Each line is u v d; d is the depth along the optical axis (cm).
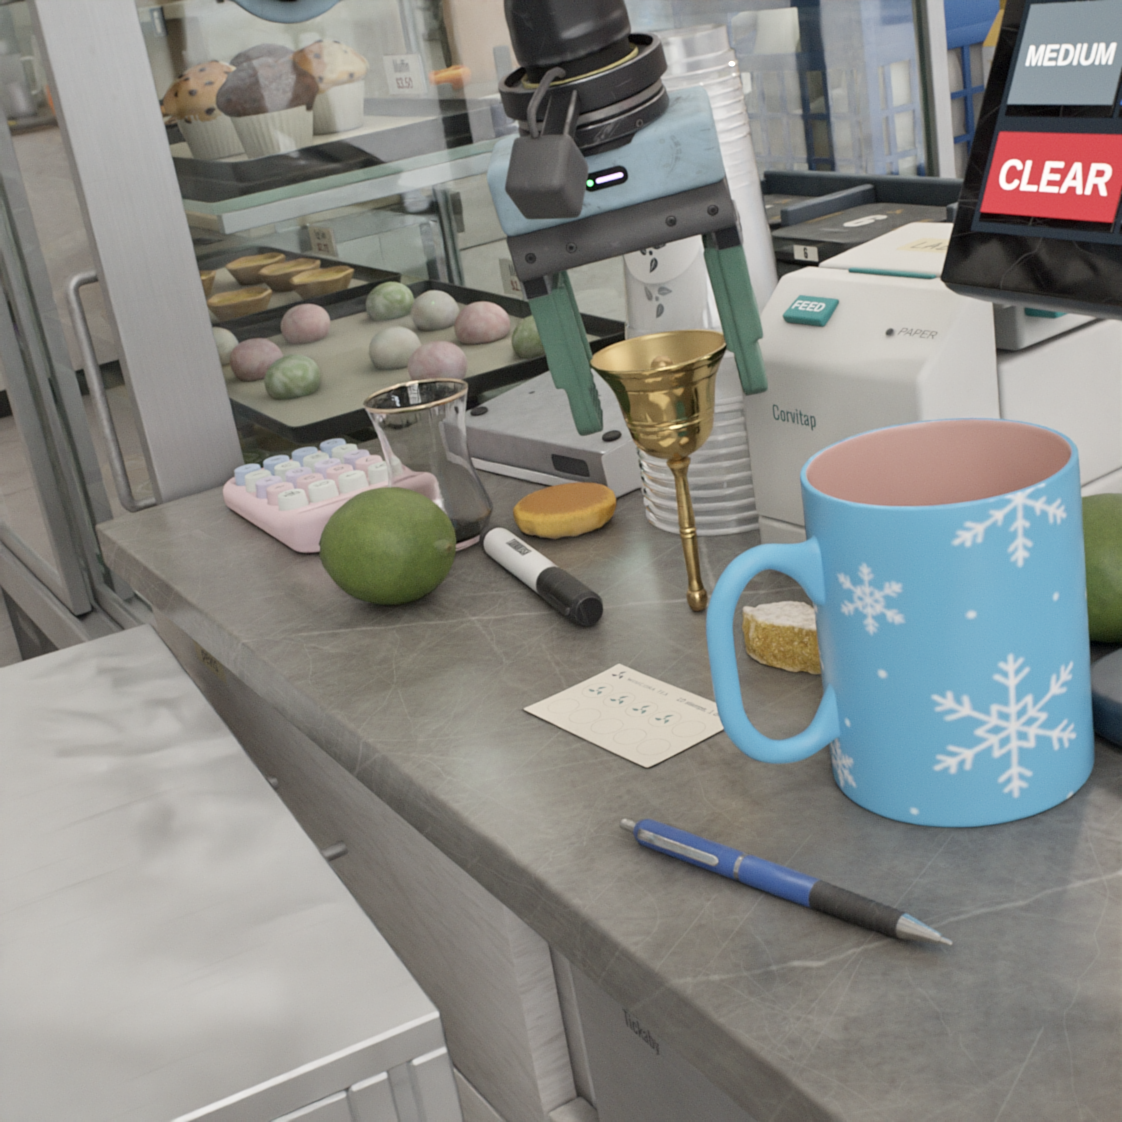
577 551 90.4
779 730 67.5
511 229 69.8
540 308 72.6
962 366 72.2
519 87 69.5
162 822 79.0
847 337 75.3
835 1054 48.4
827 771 63.8
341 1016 62.2
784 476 80.1
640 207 69.2
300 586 92.2
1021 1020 48.5
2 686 98.3
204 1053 61.4
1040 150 61.1
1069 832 57.3
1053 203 60.3
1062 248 60.0
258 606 90.3
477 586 87.9
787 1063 48.3
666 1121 62.7
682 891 57.6
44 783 85.0
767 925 54.9
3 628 211.2
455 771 68.7
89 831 79.3
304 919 68.9
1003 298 62.9
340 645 83.3
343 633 84.7
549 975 72.2
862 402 74.1
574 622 80.2
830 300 77.0
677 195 68.9
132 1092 59.9
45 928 71.5
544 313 72.7
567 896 58.5
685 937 55.0
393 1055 61.1
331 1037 61.0
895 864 57.1
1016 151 62.0
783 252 105.7
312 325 155.8
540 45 66.3
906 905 54.8
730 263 71.3
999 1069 46.7
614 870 59.6
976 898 54.5
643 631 79.0
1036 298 61.2
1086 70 59.6
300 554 97.2
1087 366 77.3
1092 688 62.1
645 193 68.9
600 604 80.0
